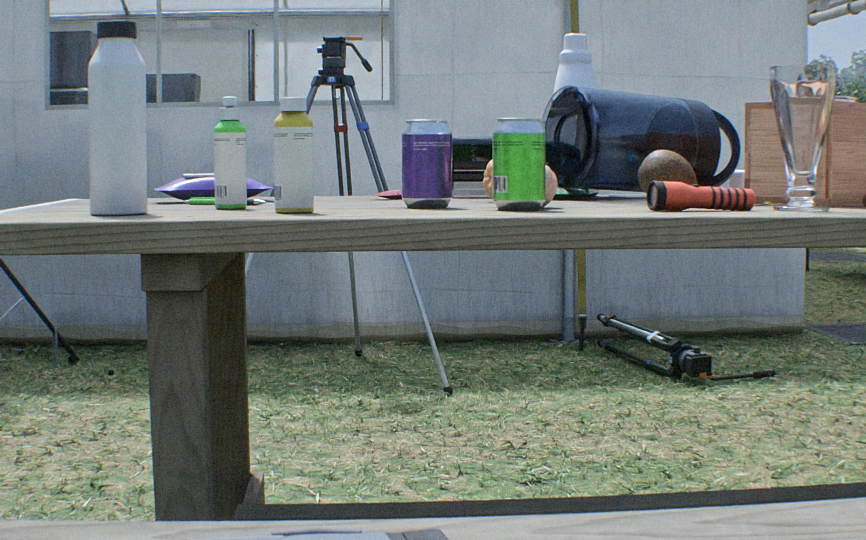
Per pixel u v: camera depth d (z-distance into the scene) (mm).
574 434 3340
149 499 2694
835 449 3047
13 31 4738
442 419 3548
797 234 1327
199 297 1341
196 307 1342
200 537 1078
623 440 3260
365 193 4910
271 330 4943
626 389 3975
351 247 1294
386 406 3663
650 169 1594
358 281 4946
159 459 1357
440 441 3273
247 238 1286
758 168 1656
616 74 4927
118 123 1366
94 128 1372
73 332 4887
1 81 4758
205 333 1363
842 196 1583
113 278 4874
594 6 4891
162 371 1347
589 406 3712
